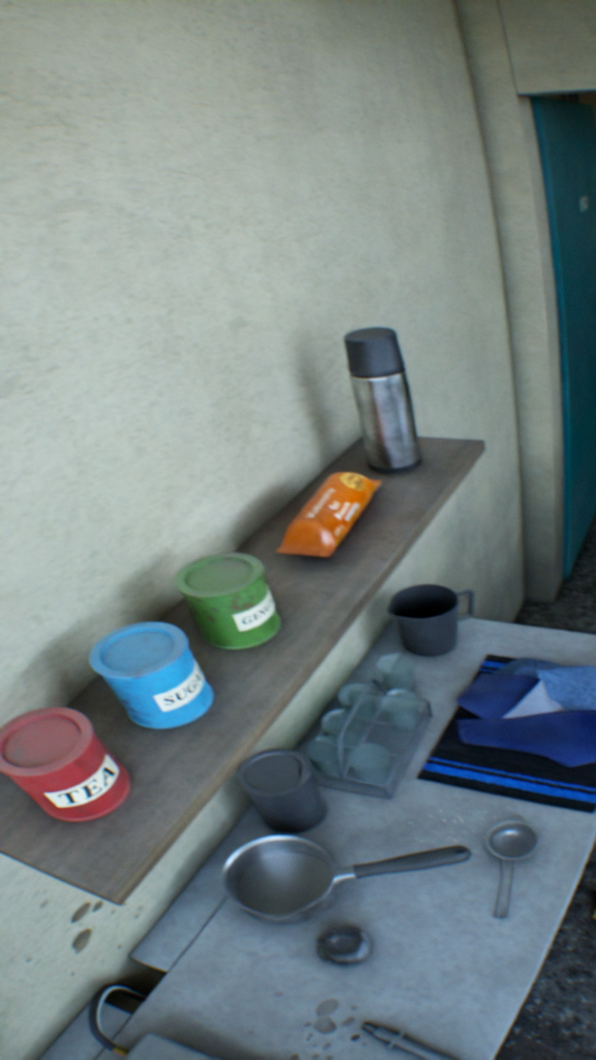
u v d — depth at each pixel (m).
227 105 0.788
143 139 0.689
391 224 1.231
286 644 0.791
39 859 0.570
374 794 1.116
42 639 0.714
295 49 0.877
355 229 1.120
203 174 0.784
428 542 1.643
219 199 0.819
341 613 0.825
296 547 0.912
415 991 0.798
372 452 1.093
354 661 1.398
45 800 0.584
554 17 1.292
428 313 1.438
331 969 0.847
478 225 1.639
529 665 1.275
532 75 1.426
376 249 1.196
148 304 0.758
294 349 1.027
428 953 0.848
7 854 0.586
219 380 0.892
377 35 1.069
